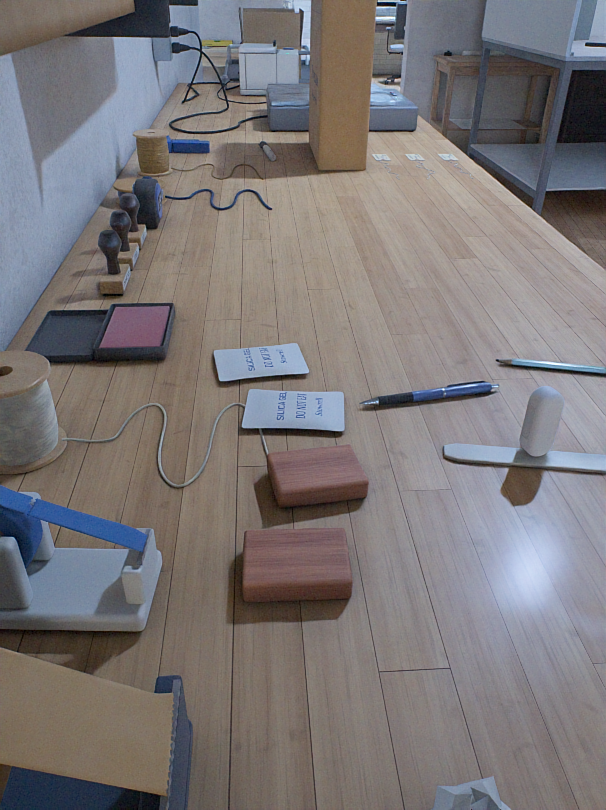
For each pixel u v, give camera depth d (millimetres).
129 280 852
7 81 727
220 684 369
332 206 1138
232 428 577
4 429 501
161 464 533
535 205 3818
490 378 655
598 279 874
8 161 722
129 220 864
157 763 261
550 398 508
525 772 331
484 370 668
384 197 1188
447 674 376
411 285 850
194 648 388
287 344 698
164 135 1261
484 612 413
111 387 631
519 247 975
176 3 1270
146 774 255
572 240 3759
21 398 496
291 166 1372
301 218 1079
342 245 973
